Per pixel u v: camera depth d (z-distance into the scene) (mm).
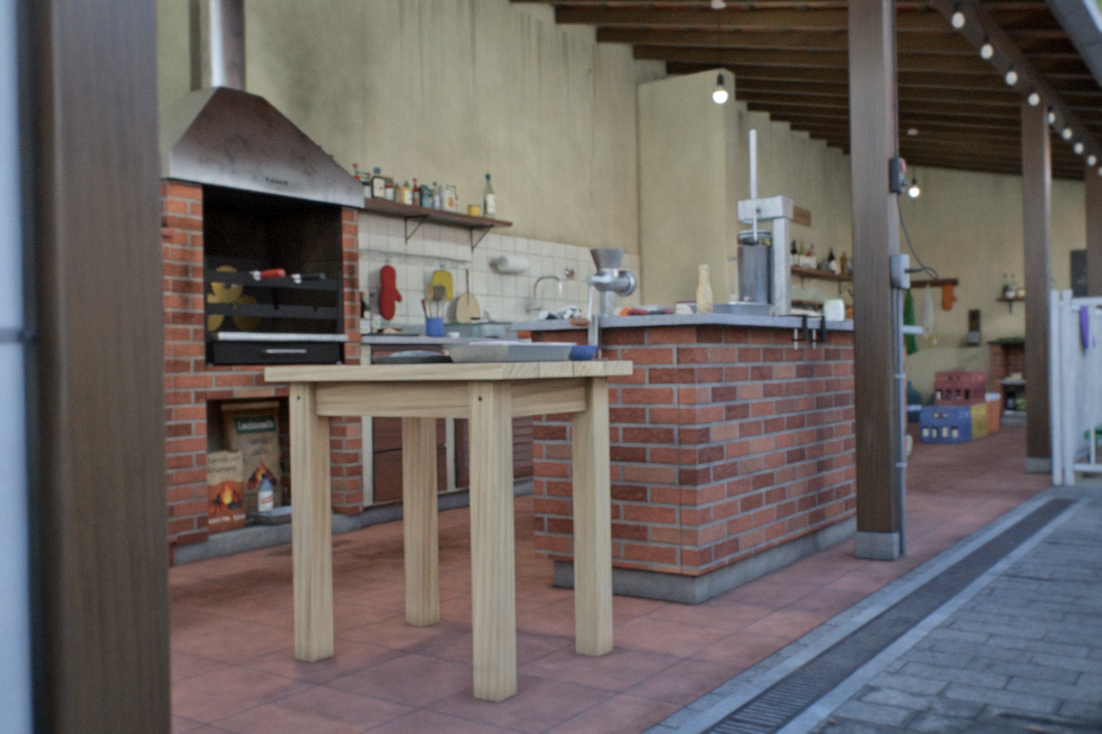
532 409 2480
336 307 4751
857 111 3905
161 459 1326
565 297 7333
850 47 3917
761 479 3561
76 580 1231
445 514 5281
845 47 6650
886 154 3849
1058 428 6019
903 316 12332
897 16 5931
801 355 3875
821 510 4029
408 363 2472
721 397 3311
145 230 1311
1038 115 6575
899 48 6457
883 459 3871
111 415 1270
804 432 3892
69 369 1226
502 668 2336
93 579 1248
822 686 2387
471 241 6477
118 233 1280
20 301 1220
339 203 4702
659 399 3236
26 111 1256
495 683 2325
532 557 4061
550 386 2543
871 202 3881
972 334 11834
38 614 1259
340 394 2623
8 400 1200
